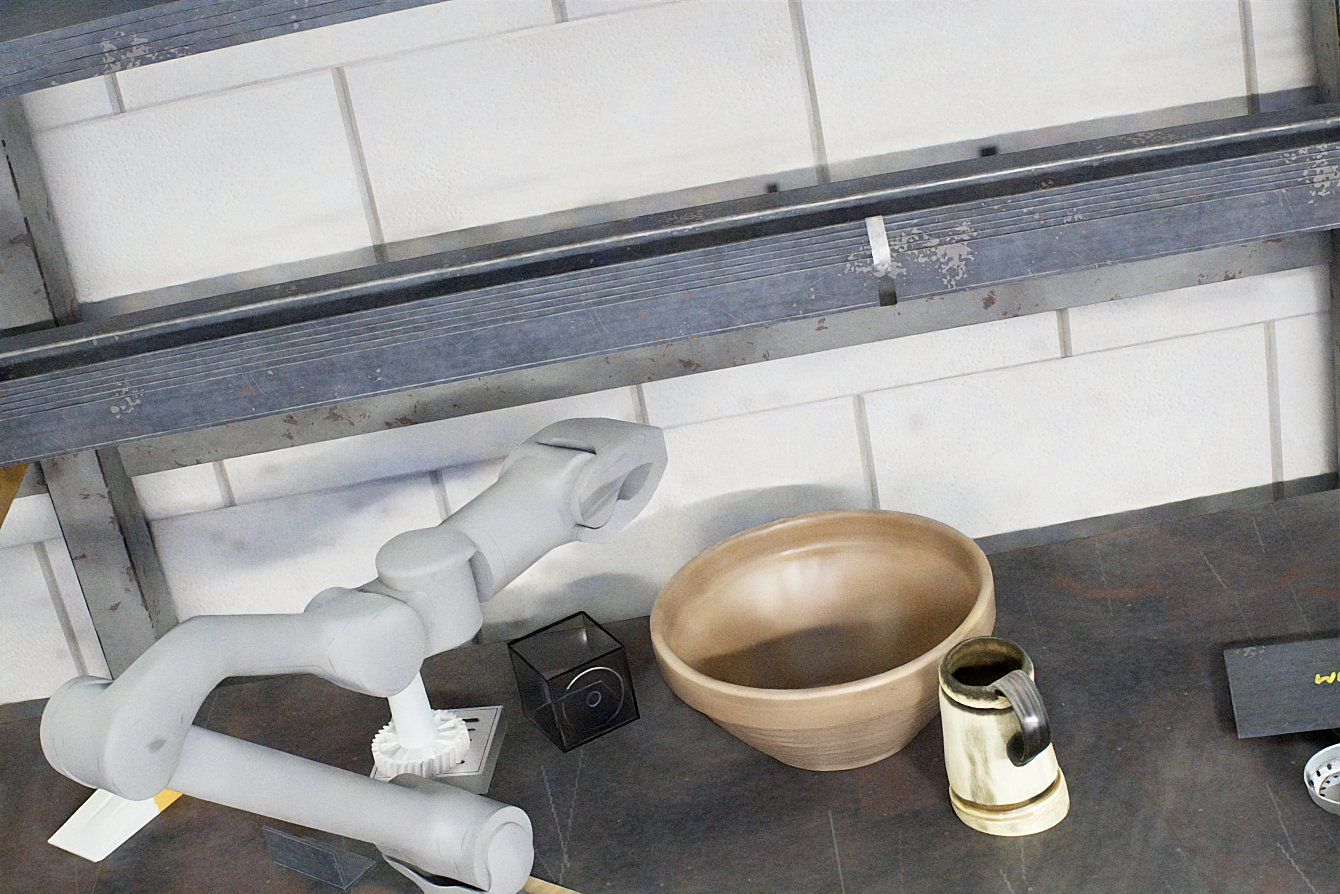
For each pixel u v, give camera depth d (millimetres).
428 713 1841
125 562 2038
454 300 1674
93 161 1954
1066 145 1788
